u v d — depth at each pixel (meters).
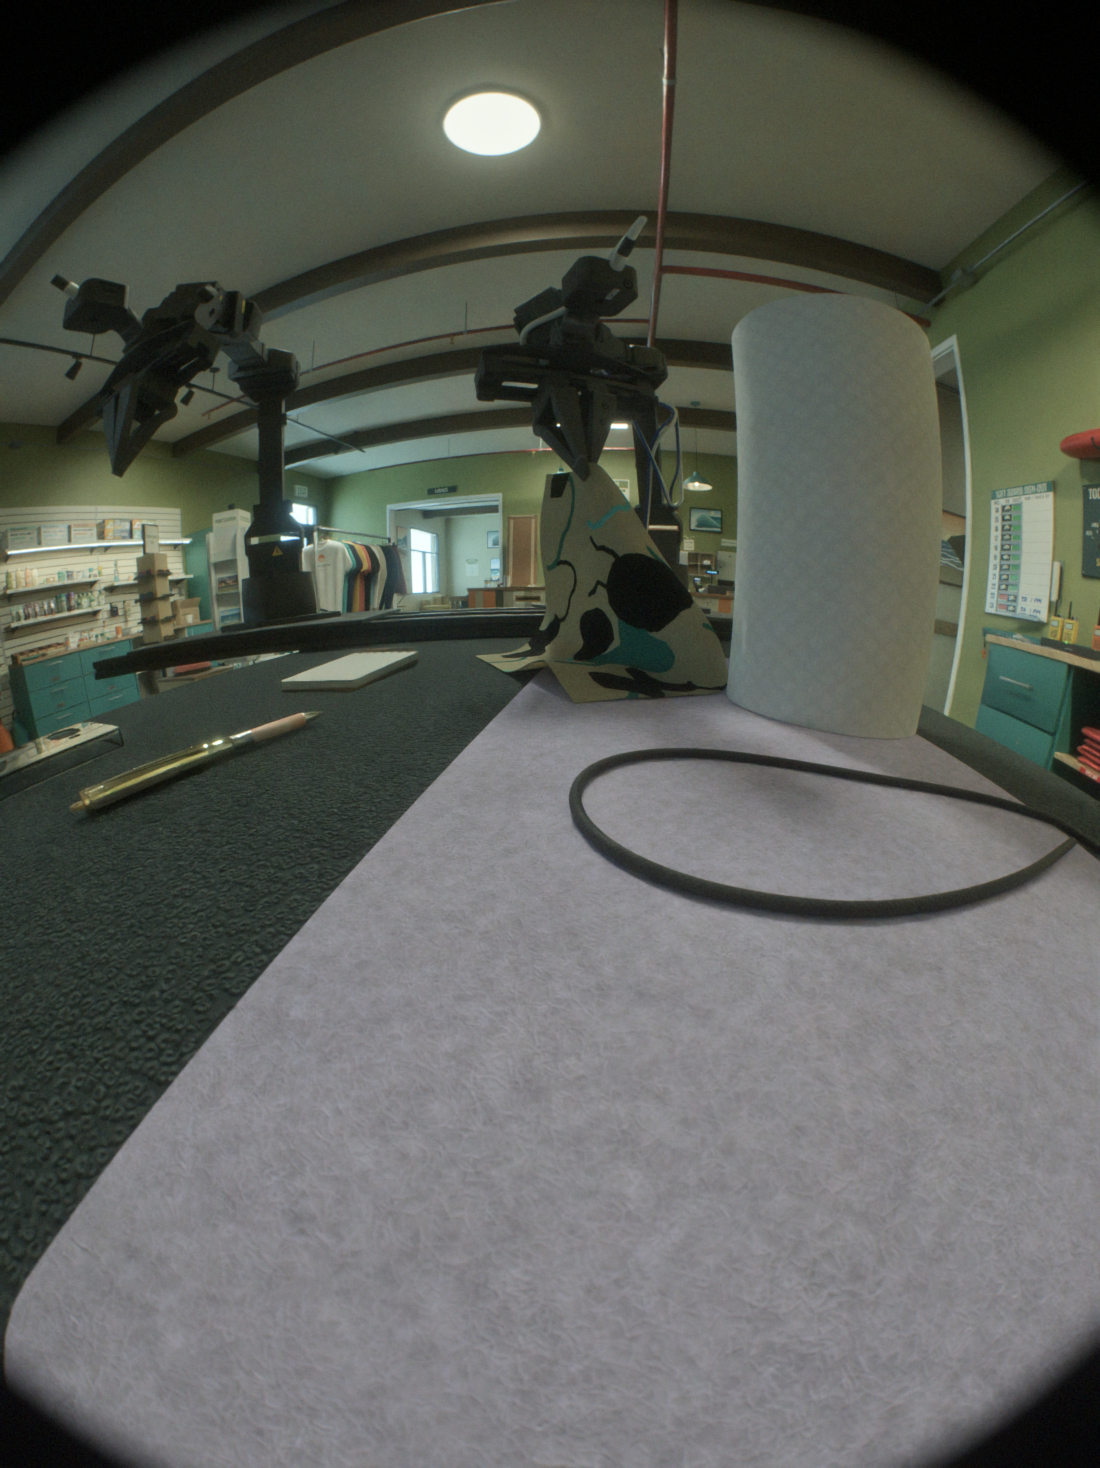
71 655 2.732
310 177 0.822
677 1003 0.065
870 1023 0.055
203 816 0.129
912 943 0.069
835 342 0.130
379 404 3.971
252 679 0.377
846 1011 0.058
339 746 0.193
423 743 0.195
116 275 0.917
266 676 0.387
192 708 0.279
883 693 0.186
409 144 0.750
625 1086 0.052
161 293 1.264
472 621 0.600
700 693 0.269
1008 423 1.032
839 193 0.734
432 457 6.230
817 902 0.080
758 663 0.224
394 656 0.383
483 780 0.149
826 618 0.186
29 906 0.074
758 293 1.809
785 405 0.162
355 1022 0.061
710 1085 0.051
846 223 0.920
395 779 0.158
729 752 0.163
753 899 0.084
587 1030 0.061
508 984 0.070
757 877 0.096
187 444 3.565
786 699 0.213
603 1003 0.066
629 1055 0.057
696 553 6.216
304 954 0.074
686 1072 0.053
